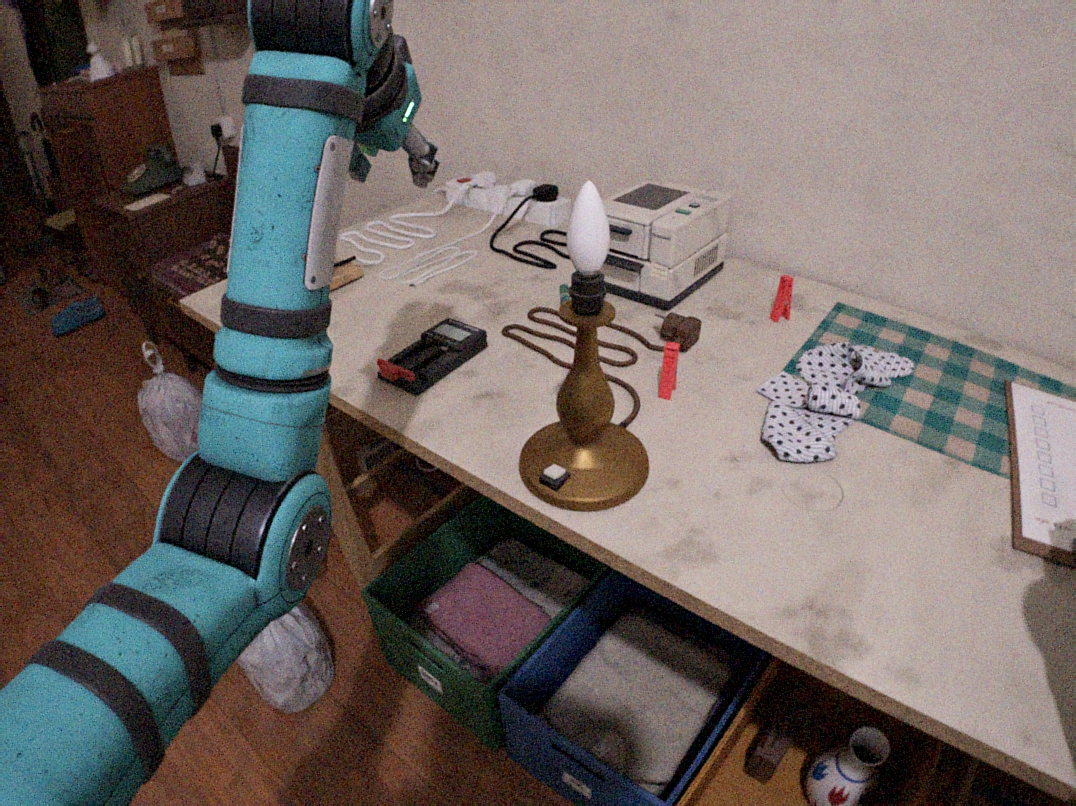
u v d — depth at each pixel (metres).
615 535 0.583
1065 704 0.397
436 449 0.690
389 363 0.776
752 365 0.802
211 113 2.025
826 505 0.599
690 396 0.752
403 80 0.397
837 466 0.643
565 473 0.617
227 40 1.762
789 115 0.908
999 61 0.674
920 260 0.880
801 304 0.933
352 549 1.202
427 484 1.456
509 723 1.024
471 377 0.800
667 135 1.059
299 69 0.305
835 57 0.818
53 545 1.566
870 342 0.839
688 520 0.594
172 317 2.017
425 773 1.106
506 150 1.303
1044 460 0.617
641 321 0.900
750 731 1.135
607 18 1.015
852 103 0.837
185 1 1.594
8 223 4.234
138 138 2.200
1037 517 0.551
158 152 2.076
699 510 0.604
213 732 1.159
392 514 1.664
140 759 0.247
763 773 1.025
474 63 1.241
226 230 2.171
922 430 0.682
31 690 0.219
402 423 0.729
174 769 1.085
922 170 0.817
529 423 0.722
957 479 0.614
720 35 0.911
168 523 0.343
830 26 0.799
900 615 0.489
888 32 0.752
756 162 0.981
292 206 0.322
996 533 0.549
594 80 1.093
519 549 1.406
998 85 0.690
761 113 0.935
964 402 0.721
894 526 0.570
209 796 1.047
